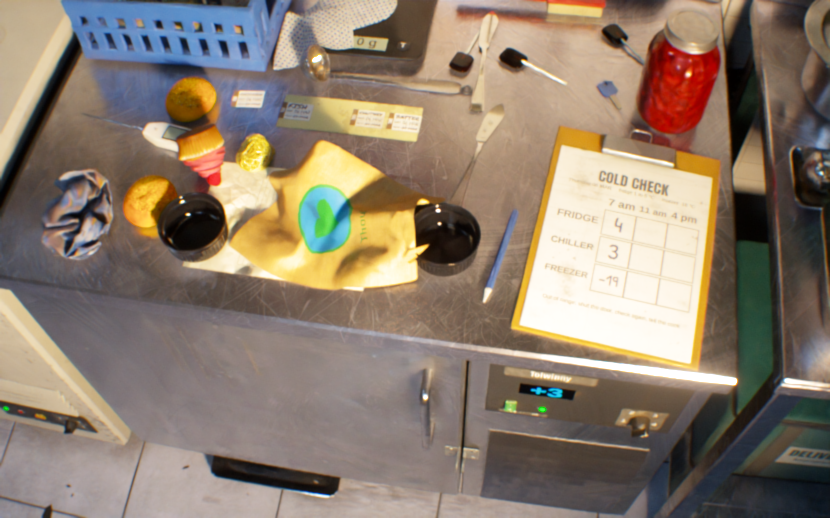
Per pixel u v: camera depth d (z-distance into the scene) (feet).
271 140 3.933
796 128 3.811
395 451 4.858
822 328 3.293
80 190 3.647
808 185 3.580
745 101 4.711
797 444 4.760
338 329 3.447
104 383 4.774
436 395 4.032
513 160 3.833
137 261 3.627
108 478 5.992
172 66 4.201
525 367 3.450
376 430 4.602
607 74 4.081
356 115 3.983
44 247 3.680
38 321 4.148
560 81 4.047
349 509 5.851
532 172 3.796
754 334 4.699
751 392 4.524
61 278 3.596
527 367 3.447
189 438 5.390
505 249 3.579
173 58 4.127
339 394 4.235
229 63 4.100
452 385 3.898
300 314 3.476
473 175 3.797
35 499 5.912
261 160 3.814
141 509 5.873
